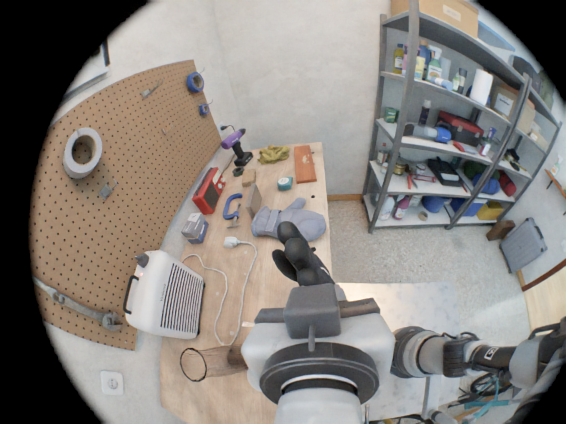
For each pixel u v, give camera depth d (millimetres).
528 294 827
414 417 525
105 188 208
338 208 1784
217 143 783
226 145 692
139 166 325
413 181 1143
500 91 408
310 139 1257
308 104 1003
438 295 500
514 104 345
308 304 90
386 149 1296
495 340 747
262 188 726
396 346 375
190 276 400
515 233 992
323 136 1233
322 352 66
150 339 320
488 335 808
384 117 992
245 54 634
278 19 441
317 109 1037
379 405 316
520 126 434
